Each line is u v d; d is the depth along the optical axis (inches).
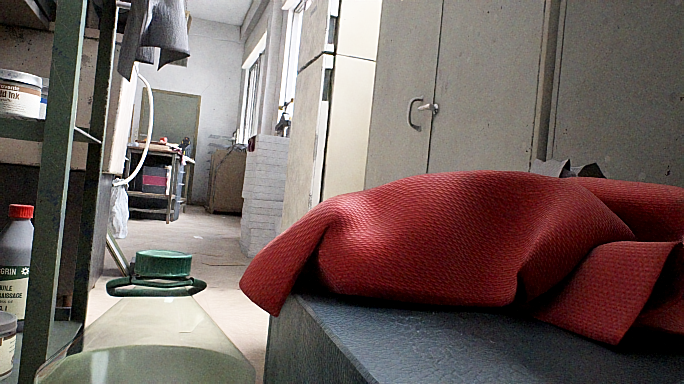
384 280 7.52
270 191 142.38
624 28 36.20
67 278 69.64
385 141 74.32
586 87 39.02
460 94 56.09
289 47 271.19
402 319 6.91
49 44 67.78
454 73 57.73
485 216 8.30
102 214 77.89
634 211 8.47
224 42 435.89
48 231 27.75
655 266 6.39
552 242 7.41
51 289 27.84
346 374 5.15
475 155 52.22
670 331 6.44
